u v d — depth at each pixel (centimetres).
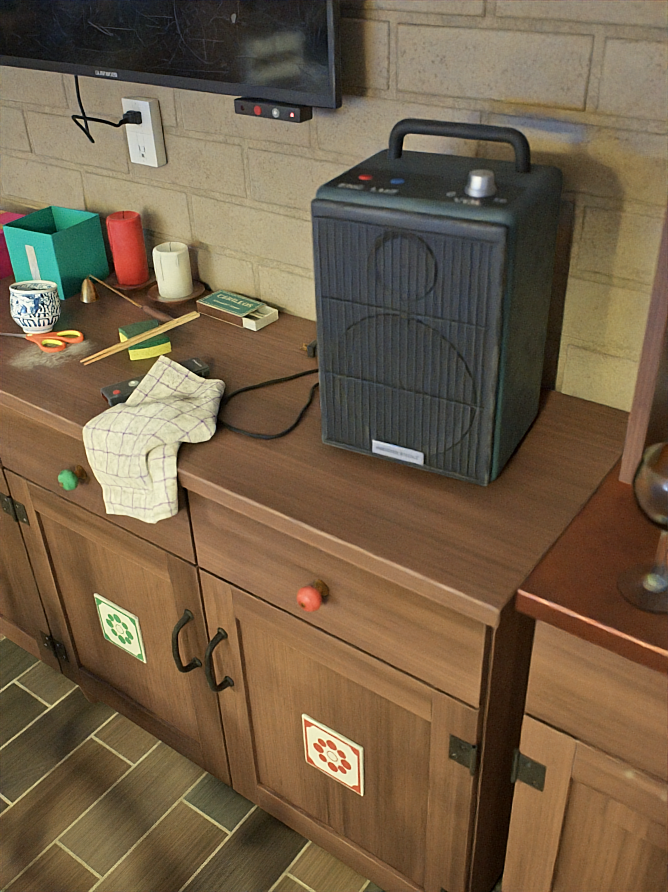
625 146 112.0
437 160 110.1
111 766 182.2
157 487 119.8
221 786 177.4
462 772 116.7
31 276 171.3
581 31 108.9
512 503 111.5
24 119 182.0
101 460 129.2
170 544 134.5
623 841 100.9
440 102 124.7
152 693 166.0
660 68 105.2
